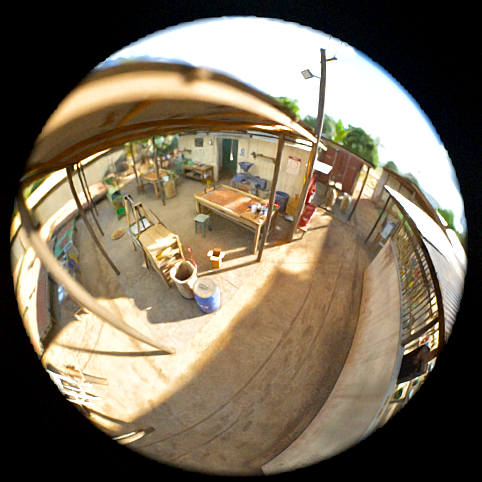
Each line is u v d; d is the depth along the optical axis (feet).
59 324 3.952
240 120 7.016
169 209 15.458
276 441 2.199
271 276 10.074
